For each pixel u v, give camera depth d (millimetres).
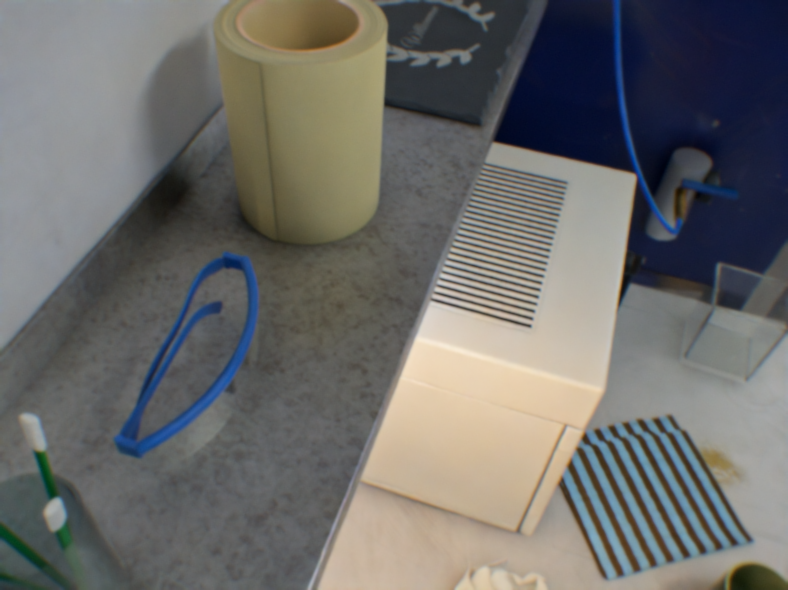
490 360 689
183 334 418
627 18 952
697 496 985
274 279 503
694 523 957
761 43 921
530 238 804
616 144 1094
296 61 418
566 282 760
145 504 387
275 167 474
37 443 283
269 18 479
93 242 470
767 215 1099
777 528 961
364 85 445
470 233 804
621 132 1077
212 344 462
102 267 477
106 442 411
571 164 900
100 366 447
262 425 423
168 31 487
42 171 404
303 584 361
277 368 451
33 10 365
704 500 982
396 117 643
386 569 904
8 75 361
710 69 966
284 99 431
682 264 1220
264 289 496
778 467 1024
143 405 386
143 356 453
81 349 455
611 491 984
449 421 791
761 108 982
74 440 411
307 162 468
